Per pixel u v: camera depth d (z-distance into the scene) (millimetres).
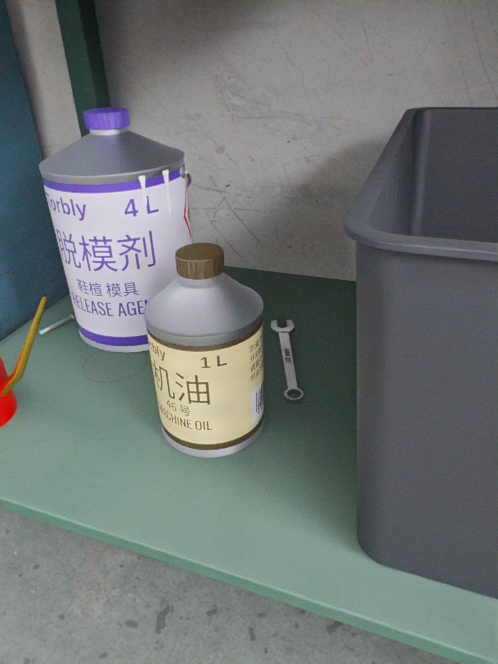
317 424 492
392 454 289
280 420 499
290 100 717
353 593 344
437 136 553
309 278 783
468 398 248
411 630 321
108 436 487
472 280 213
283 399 527
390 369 255
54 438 488
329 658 473
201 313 395
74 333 661
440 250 204
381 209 293
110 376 574
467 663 314
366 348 259
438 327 231
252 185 802
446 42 619
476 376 239
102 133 538
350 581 351
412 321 234
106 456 464
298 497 416
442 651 317
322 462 448
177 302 402
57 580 551
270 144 759
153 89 779
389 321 239
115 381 565
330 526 390
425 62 637
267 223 827
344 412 506
